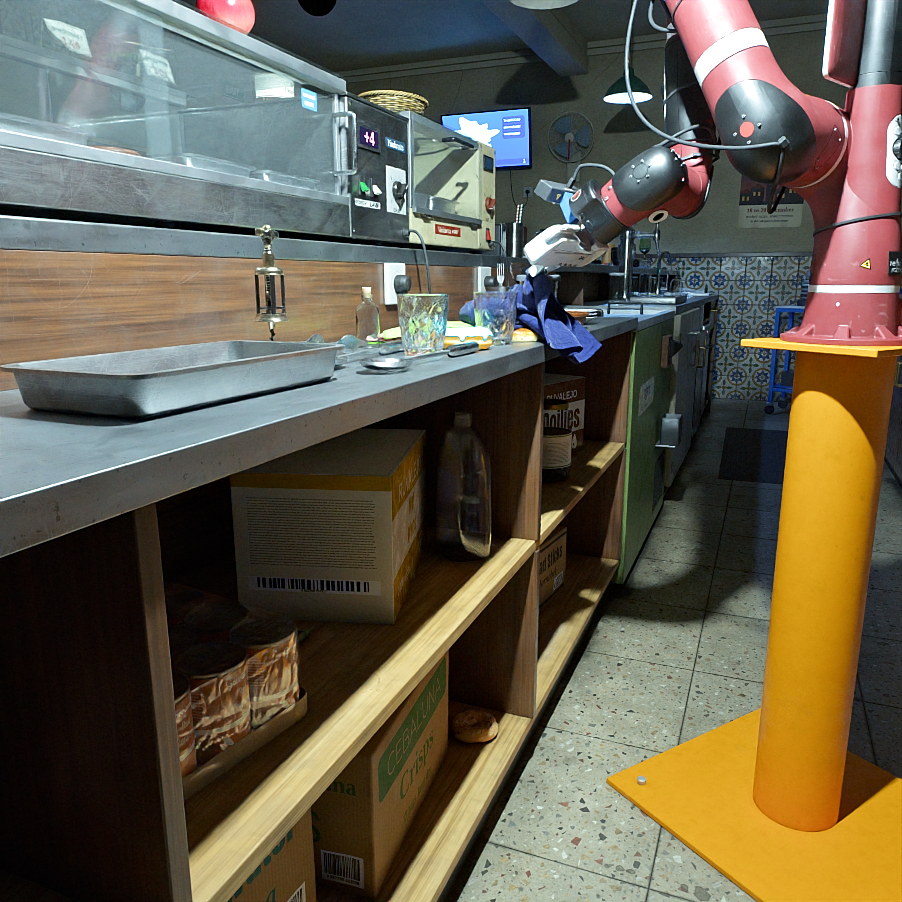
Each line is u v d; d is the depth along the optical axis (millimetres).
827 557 1294
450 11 5622
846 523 1275
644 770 1585
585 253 1363
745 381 6471
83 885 620
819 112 1132
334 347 850
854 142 1192
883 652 2109
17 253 801
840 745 1378
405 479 1200
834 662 1331
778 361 6340
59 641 568
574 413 2220
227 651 827
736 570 2705
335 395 765
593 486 2447
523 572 1515
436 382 928
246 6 1139
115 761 572
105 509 470
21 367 659
